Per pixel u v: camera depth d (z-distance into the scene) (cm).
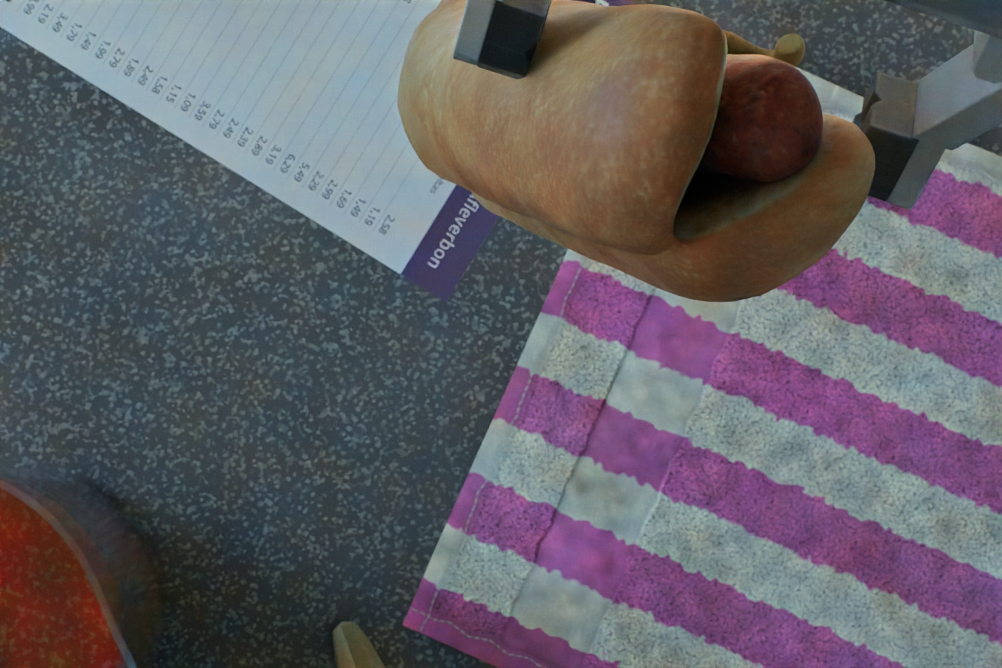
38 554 58.6
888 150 34.2
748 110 31.9
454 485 68.7
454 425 68.7
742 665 68.0
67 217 69.0
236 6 69.3
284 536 68.6
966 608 68.0
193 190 69.1
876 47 69.2
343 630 67.3
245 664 68.4
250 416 68.8
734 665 68.0
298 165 69.1
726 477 68.2
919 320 68.4
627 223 32.2
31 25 69.2
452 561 68.1
